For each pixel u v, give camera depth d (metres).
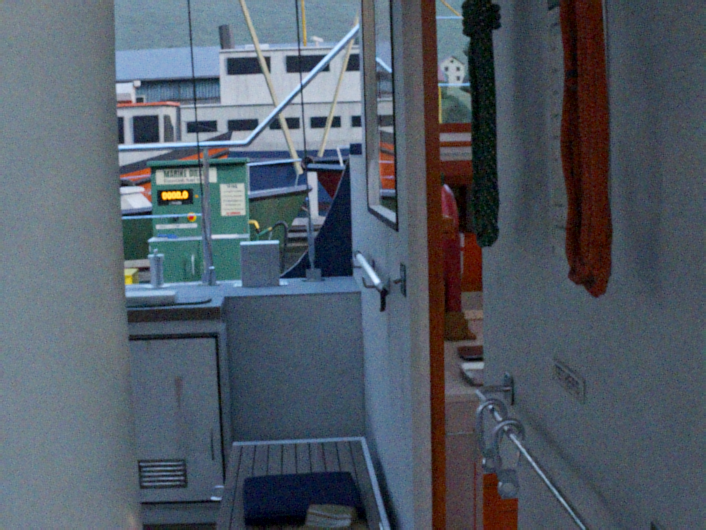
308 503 3.046
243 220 8.270
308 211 4.548
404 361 2.760
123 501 0.343
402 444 2.888
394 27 2.684
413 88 2.529
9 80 0.288
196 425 4.123
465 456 2.805
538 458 1.240
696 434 0.730
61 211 0.309
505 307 1.414
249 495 3.133
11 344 0.294
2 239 0.290
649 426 0.834
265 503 3.051
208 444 4.135
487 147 1.219
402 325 2.779
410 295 2.590
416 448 2.639
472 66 1.251
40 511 0.304
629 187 0.868
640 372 0.855
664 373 0.796
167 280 8.020
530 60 1.205
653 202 0.809
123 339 0.347
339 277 4.905
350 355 4.432
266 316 4.389
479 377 2.863
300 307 4.394
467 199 4.888
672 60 0.749
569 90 0.828
